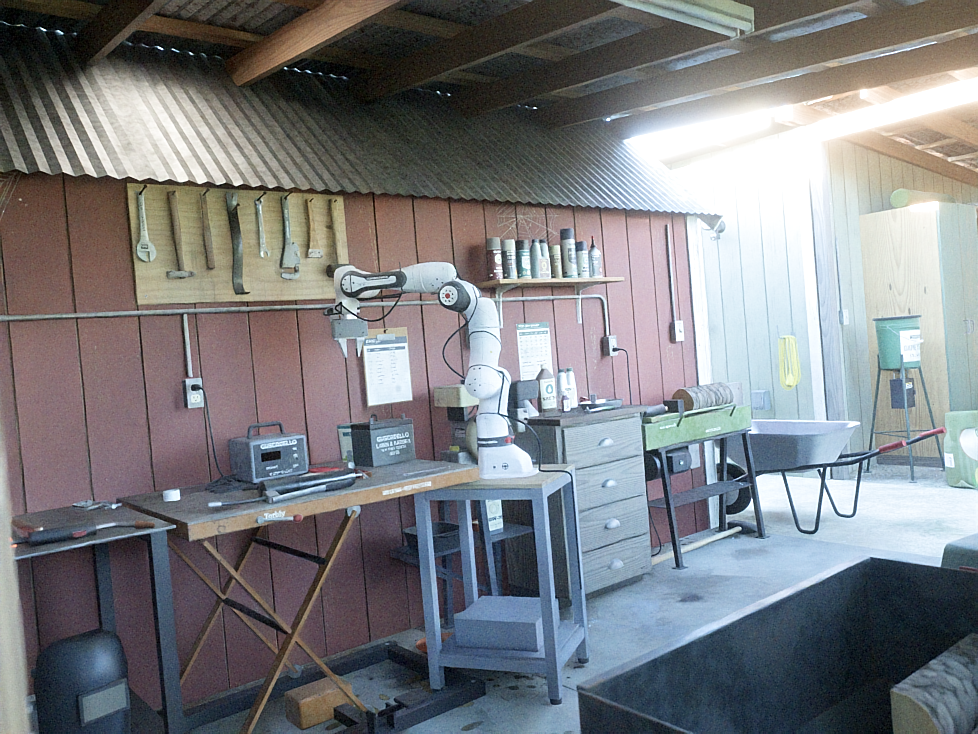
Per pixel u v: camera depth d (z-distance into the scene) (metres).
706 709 1.413
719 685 1.438
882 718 1.605
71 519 2.378
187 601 2.983
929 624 1.683
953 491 5.380
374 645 3.409
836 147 6.369
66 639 2.110
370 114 4.042
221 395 3.088
